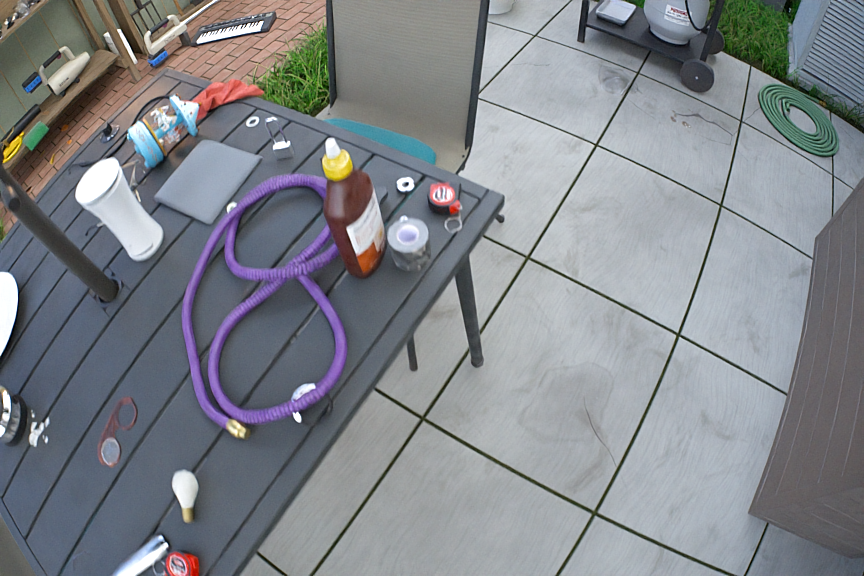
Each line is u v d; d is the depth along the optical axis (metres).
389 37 1.105
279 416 0.570
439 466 1.241
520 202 1.652
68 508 0.528
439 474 1.230
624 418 1.268
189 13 2.561
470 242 0.720
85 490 0.545
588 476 1.197
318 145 0.847
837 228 1.308
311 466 0.572
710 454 1.185
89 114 2.230
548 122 1.846
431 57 1.093
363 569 1.106
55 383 0.635
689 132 1.804
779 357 1.303
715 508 1.104
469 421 1.299
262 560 1.116
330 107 1.325
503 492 1.195
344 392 0.618
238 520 0.535
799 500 0.844
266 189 0.763
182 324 0.665
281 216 0.769
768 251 1.500
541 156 1.754
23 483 0.541
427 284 0.689
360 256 0.648
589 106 1.889
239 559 0.507
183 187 0.808
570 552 1.099
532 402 1.314
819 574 0.923
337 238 0.615
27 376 0.643
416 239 0.668
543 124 1.840
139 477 0.561
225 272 0.722
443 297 1.490
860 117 1.765
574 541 1.111
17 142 1.849
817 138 1.767
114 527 0.520
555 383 1.336
